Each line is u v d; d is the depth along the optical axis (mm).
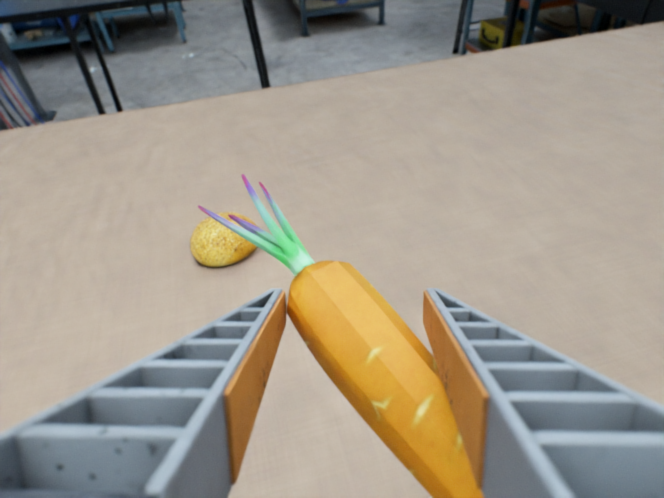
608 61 810
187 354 109
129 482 73
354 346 135
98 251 506
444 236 487
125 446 72
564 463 69
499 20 2916
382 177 580
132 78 3312
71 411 81
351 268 158
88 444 72
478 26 3685
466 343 106
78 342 411
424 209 525
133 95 3074
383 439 134
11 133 748
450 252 468
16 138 733
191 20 4378
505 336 115
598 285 422
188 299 442
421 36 3596
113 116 773
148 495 58
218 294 445
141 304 442
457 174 574
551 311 403
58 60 3725
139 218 548
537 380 93
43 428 73
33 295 461
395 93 769
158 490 58
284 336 401
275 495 303
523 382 94
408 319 406
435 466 121
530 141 623
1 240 533
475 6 4108
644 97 697
